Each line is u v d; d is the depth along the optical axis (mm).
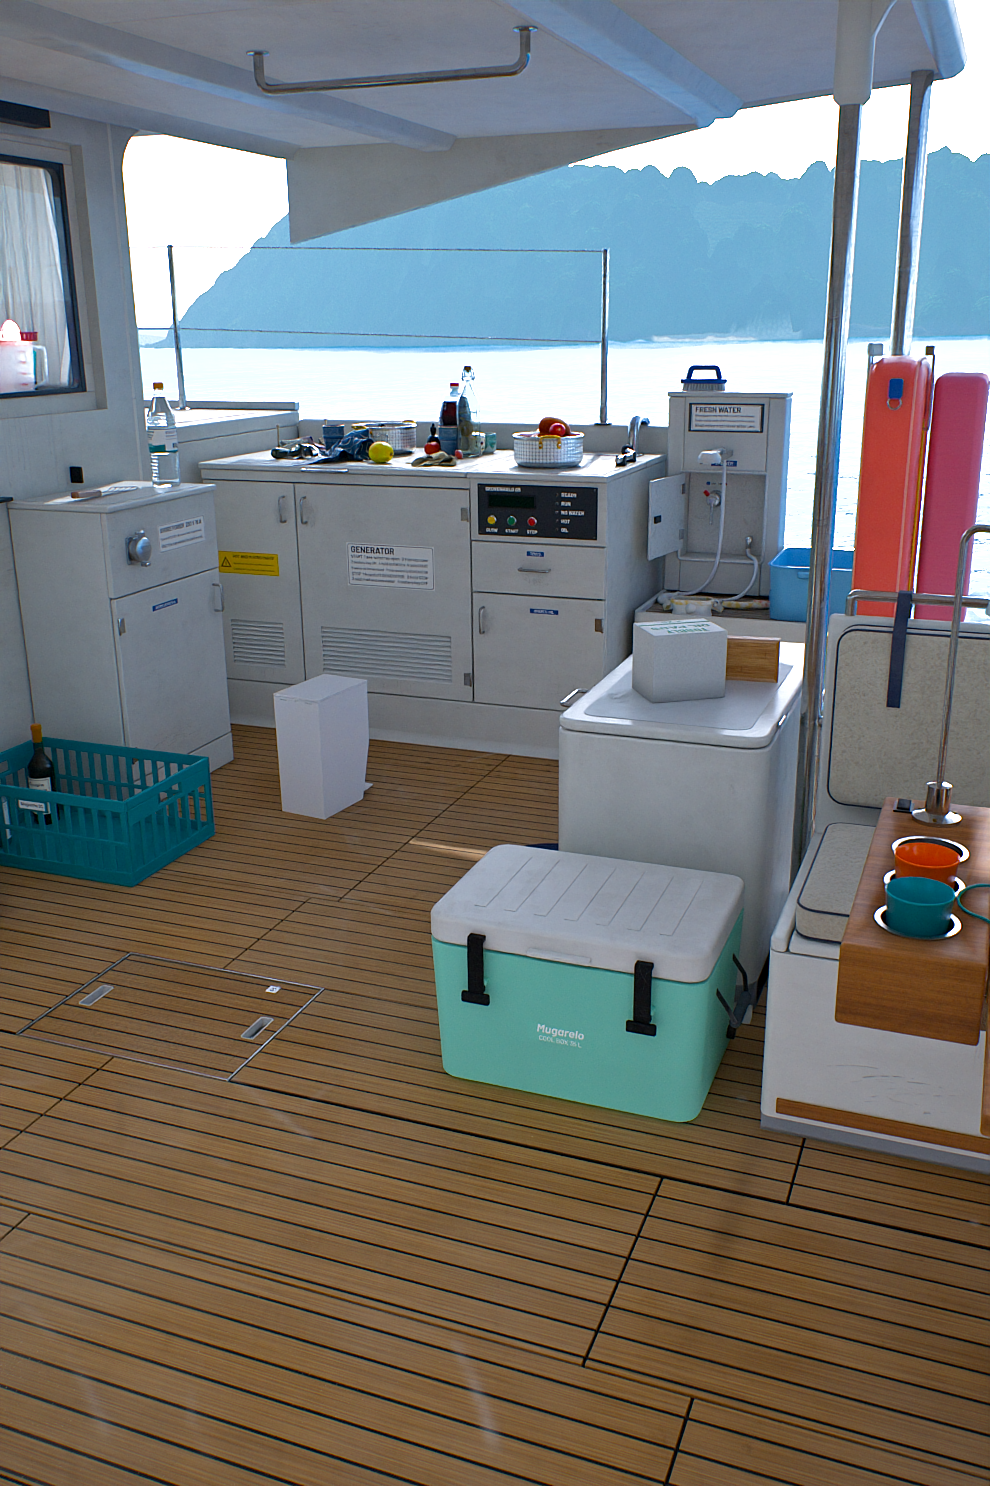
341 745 3937
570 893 2532
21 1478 1690
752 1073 2580
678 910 2451
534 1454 1718
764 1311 1961
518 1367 1861
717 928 2384
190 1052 2679
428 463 4400
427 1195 2229
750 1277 2031
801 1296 1991
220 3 2718
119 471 4280
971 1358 1869
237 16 2834
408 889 3431
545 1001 2422
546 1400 1804
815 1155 2325
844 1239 2113
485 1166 2304
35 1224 2167
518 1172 2287
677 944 2321
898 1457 1708
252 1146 2367
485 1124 2424
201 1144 2374
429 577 4439
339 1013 2819
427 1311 1968
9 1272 2058
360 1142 2375
